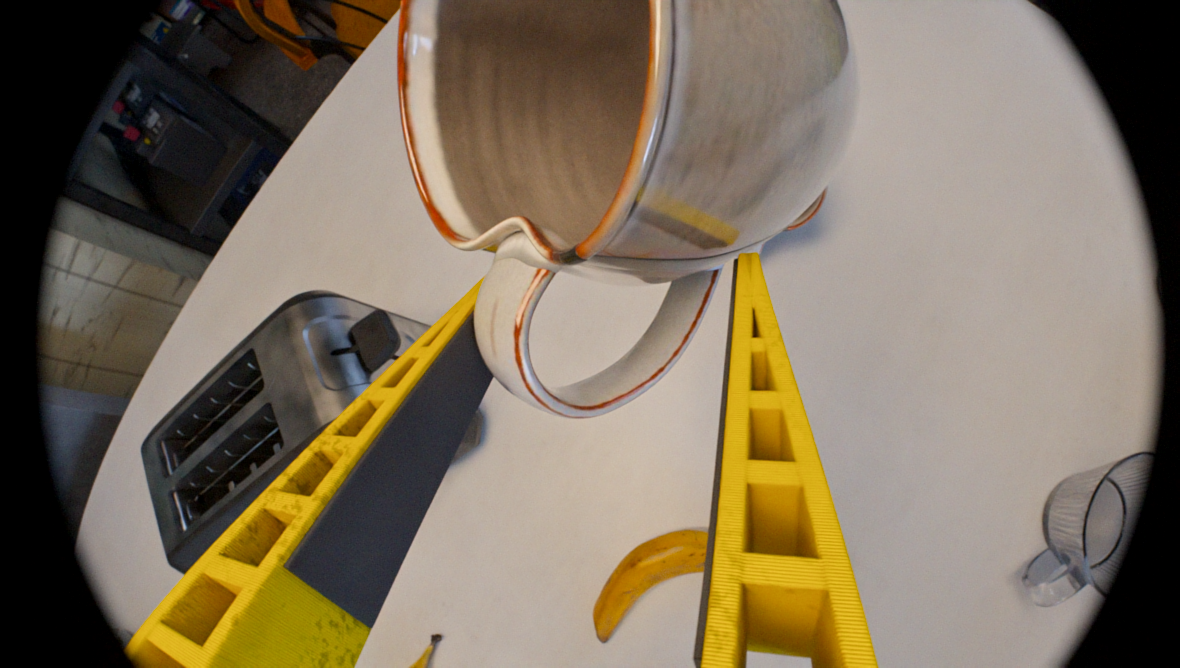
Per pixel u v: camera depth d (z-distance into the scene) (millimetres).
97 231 843
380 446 81
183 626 60
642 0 130
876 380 396
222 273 655
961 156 408
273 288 615
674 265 95
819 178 101
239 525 70
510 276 97
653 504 427
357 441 80
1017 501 346
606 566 427
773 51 70
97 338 890
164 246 1039
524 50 129
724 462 60
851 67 92
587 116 149
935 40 435
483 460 481
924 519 364
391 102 622
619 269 91
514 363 96
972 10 428
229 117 1040
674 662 395
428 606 467
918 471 373
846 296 415
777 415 66
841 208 431
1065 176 377
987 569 343
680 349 130
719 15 62
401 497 85
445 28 111
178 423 381
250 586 60
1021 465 350
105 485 662
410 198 576
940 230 403
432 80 116
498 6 115
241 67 2081
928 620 348
